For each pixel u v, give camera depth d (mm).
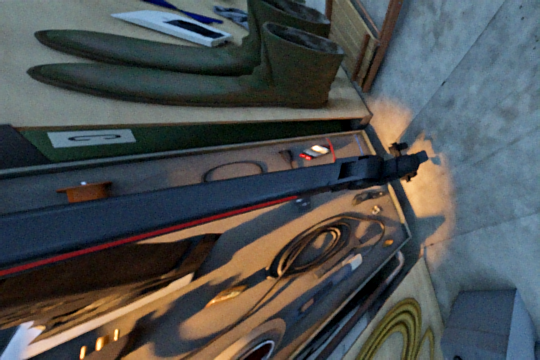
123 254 301
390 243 618
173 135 616
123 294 340
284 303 465
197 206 229
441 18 487
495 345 418
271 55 488
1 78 443
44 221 205
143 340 394
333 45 552
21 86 445
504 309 460
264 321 446
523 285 467
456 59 481
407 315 607
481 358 434
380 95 752
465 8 437
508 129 419
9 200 410
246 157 543
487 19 407
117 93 470
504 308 462
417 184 700
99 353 370
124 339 379
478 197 515
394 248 632
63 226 205
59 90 457
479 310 506
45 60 473
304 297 482
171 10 629
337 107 730
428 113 592
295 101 614
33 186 422
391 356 570
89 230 207
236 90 530
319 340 751
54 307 291
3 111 424
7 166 468
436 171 617
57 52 486
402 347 590
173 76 503
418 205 715
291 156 586
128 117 469
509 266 485
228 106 546
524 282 464
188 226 237
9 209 407
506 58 394
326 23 574
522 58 372
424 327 642
